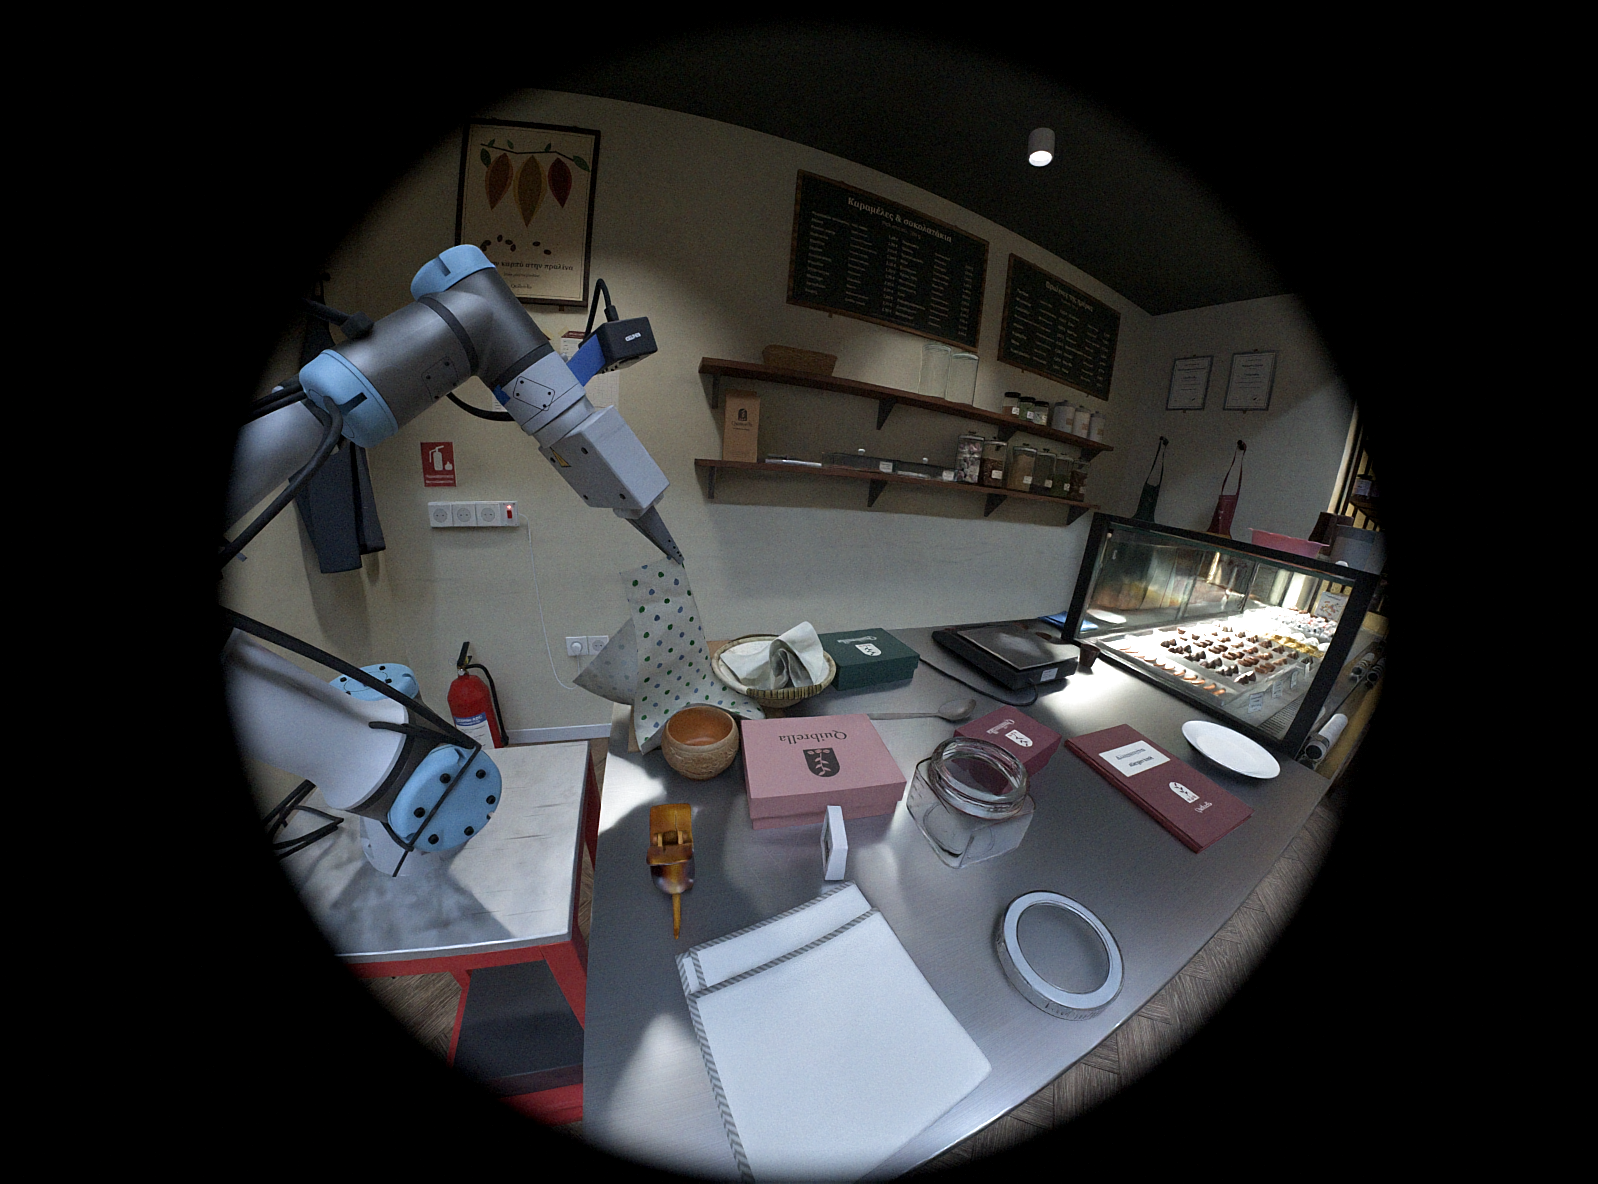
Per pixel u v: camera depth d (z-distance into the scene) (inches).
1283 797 15.84
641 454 12.36
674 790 16.00
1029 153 40.20
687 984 9.02
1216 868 12.44
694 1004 8.31
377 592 46.44
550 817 17.11
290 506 31.13
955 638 31.12
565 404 11.43
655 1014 8.26
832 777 15.16
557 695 63.55
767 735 17.33
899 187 54.30
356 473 37.11
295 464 8.47
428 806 9.73
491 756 20.09
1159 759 18.77
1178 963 9.28
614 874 11.97
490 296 9.13
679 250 48.72
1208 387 71.35
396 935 10.50
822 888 12.40
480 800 11.34
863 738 17.67
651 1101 6.46
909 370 65.64
